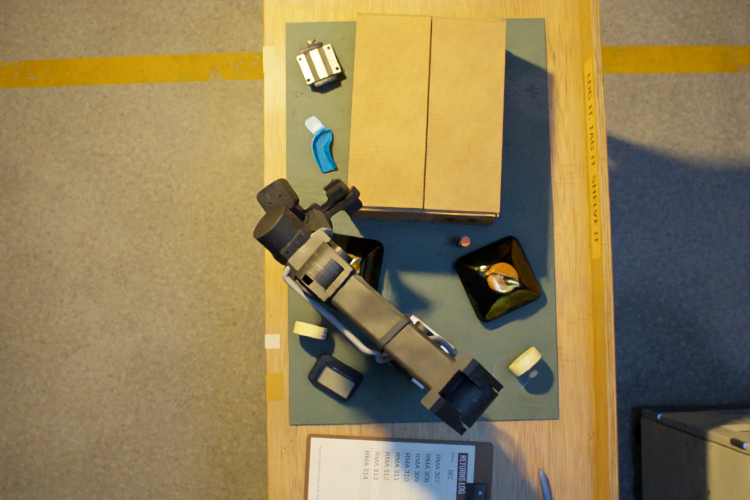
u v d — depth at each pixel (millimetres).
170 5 2560
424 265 1630
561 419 1608
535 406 1607
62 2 2564
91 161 2523
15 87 2542
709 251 2492
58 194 2516
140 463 2452
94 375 2473
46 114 2536
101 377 2472
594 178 1588
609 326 1532
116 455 2454
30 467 2452
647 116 2525
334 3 1675
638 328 2475
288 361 1620
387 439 1604
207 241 2502
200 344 2479
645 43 2543
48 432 2460
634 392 2461
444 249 1632
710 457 1815
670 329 2474
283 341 1623
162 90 2539
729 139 2519
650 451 2245
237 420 2460
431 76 1503
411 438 1607
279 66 1665
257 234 1311
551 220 1635
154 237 2504
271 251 1317
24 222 2510
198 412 2463
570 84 1659
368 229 1636
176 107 2535
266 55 1667
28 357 2478
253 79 2540
